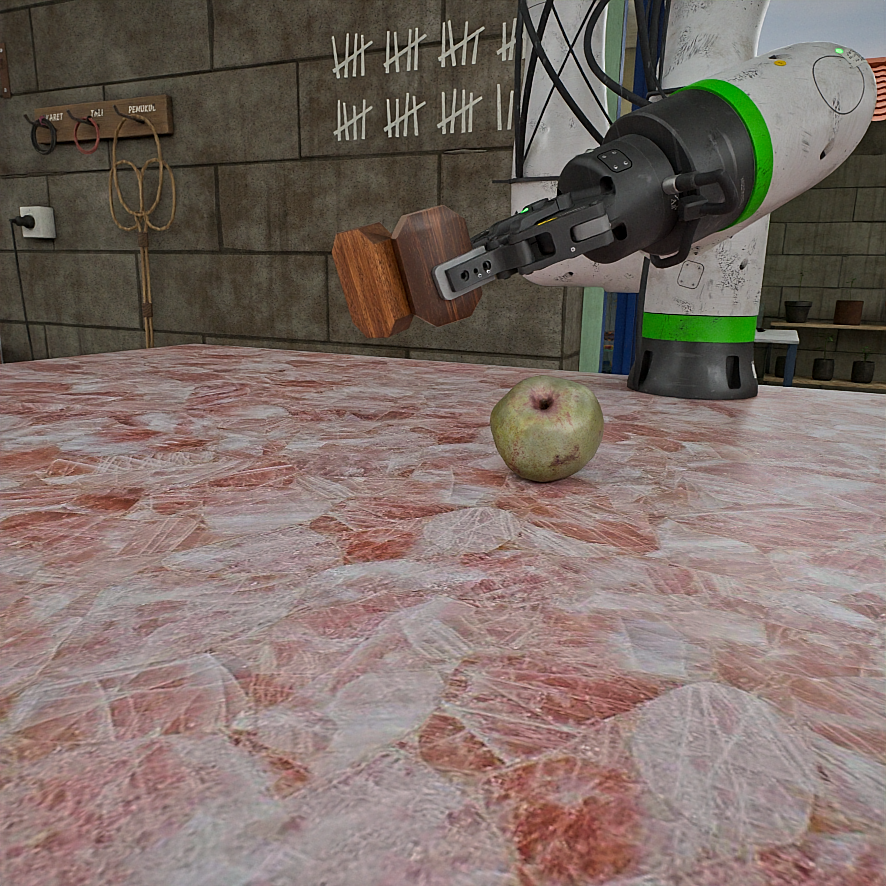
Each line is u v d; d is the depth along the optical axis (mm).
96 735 216
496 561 354
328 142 1664
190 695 238
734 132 473
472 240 479
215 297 1895
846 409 797
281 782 198
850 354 4925
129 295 2018
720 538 392
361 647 270
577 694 243
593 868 171
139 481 475
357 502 441
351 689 243
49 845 175
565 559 358
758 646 277
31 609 295
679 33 675
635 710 234
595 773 204
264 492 457
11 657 259
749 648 275
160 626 283
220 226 1845
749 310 840
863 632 290
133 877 166
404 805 191
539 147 869
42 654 261
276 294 1812
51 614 291
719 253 813
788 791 199
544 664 261
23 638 272
